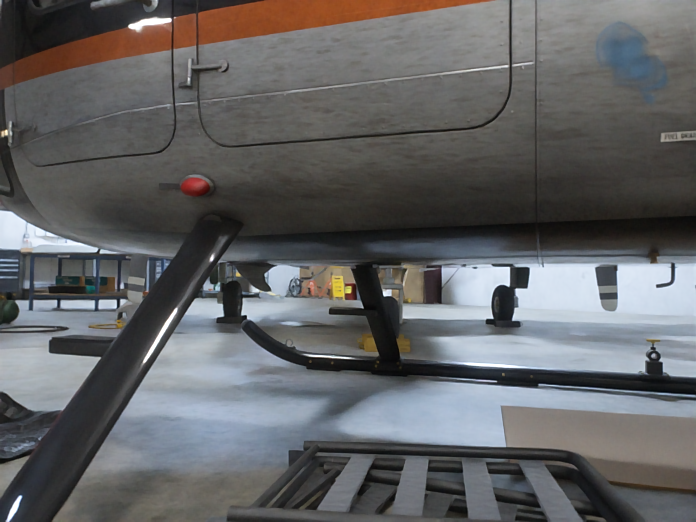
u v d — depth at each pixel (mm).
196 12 1184
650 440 1622
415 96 1034
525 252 1209
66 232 1616
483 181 1046
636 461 1425
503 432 1715
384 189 1115
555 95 956
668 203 980
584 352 3765
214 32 1168
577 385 2435
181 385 2391
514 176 1024
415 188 1095
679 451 1518
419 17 1021
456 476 1320
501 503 1077
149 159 1265
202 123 1193
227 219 1276
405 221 1156
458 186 1067
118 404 928
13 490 826
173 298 1100
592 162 972
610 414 1939
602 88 931
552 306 10081
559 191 1017
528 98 971
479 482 1041
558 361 3308
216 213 1281
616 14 912
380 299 2412
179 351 3504
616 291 4466
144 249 1552
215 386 2380
